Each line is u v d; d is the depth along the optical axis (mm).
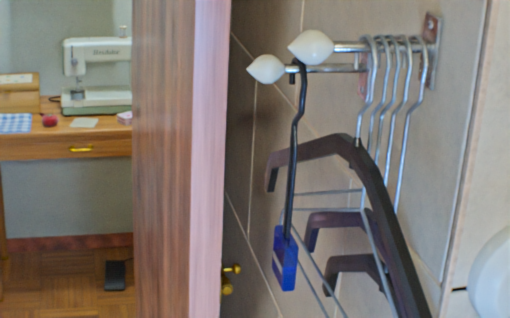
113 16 3140
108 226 3512
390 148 506
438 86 483
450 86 467
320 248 739
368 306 619
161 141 1140
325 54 462
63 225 3458
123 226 3530
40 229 3439
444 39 471
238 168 1099
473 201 461
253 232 1022
